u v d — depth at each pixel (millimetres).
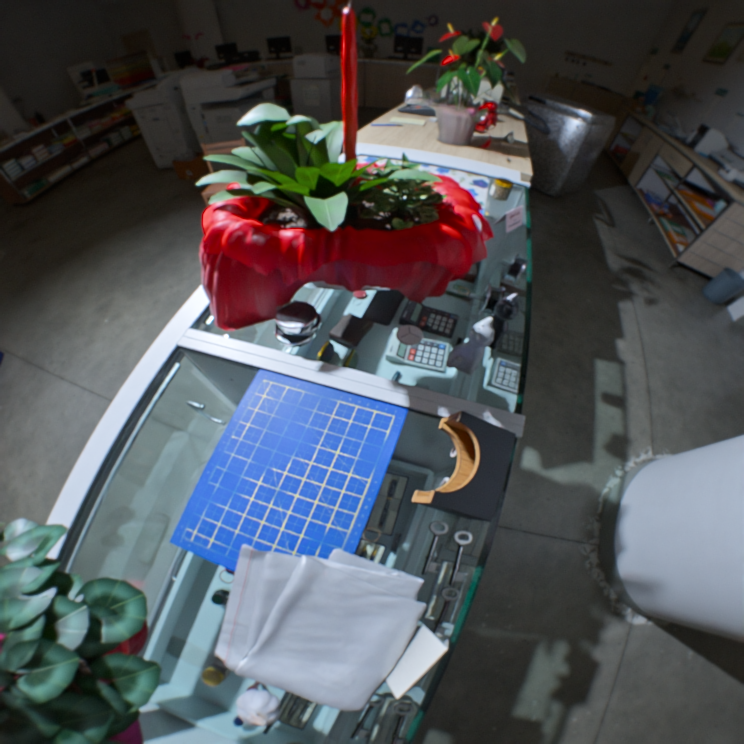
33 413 1406
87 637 172
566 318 1734
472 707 821
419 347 956
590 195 2652
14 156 2520
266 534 354
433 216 407
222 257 418
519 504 1239
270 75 3273
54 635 151
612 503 1177
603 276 1956
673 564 732
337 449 407
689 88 2163
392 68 3083
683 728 647
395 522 720
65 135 2716
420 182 380
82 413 1415
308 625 291
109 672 160
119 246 2106
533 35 3414
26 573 176
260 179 415
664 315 1803
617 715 731
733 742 565
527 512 1221
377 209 390
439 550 1158
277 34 4411
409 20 3755
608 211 2501
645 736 660
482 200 714
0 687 105
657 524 861
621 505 1111
